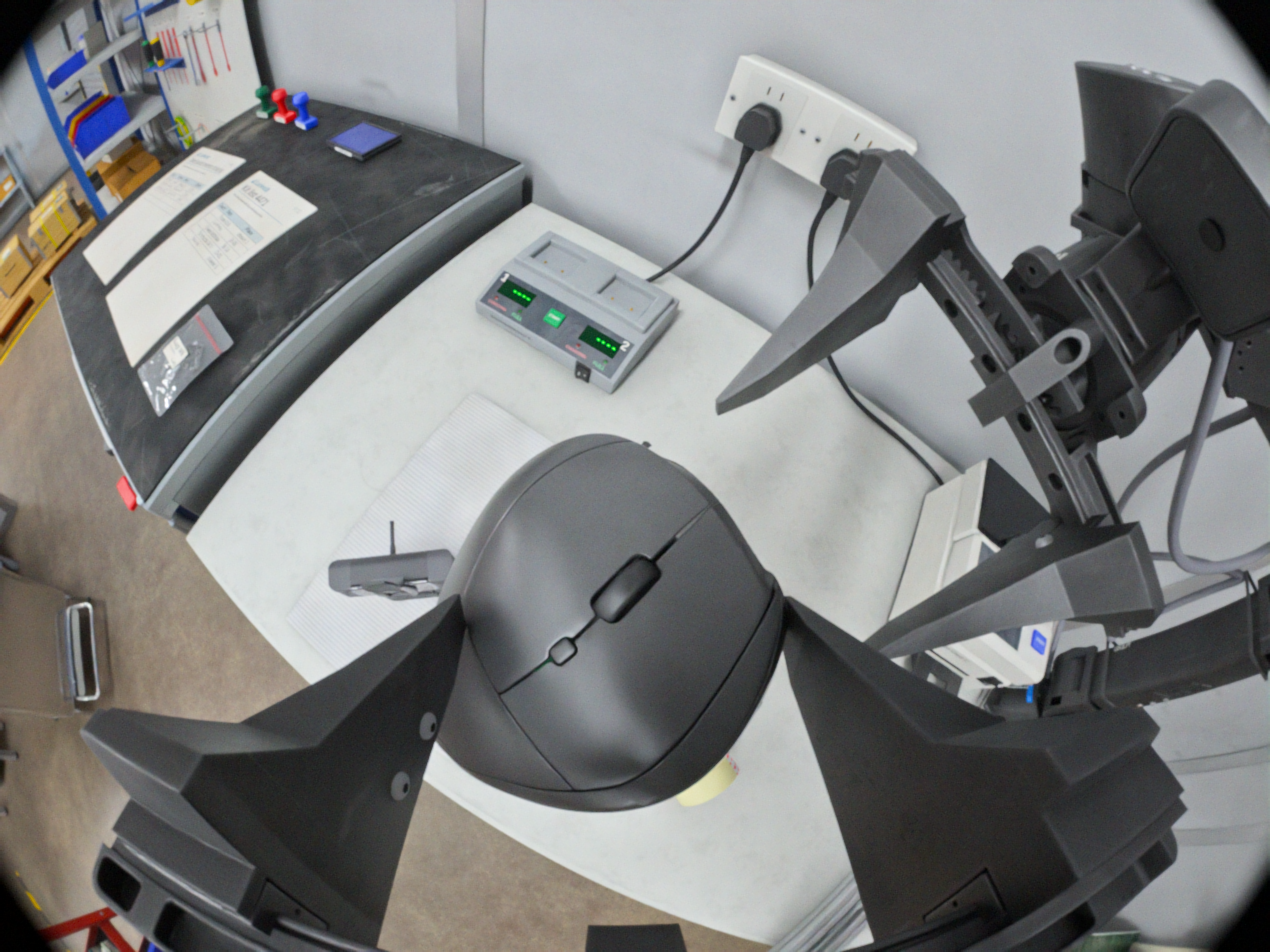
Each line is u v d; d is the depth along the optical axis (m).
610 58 0.374
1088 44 0.128
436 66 0.458
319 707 0.059
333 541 0.368
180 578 1.019
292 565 0.351
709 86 0.359
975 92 0.230
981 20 0.175
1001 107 0.226
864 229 0.104
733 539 0.109
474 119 0.517
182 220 0.407
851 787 0.073
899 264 0.103
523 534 0.107
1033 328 0.094
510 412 0.448
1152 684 0.193
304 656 0.324
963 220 0.095
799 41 0.279
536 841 0.305
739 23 0.289
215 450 0.350
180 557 1.042
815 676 0.090
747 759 0.360
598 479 0.116
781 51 0.296
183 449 0.308
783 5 0.256
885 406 0.564
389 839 0.064
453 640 0.099
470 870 0.916
